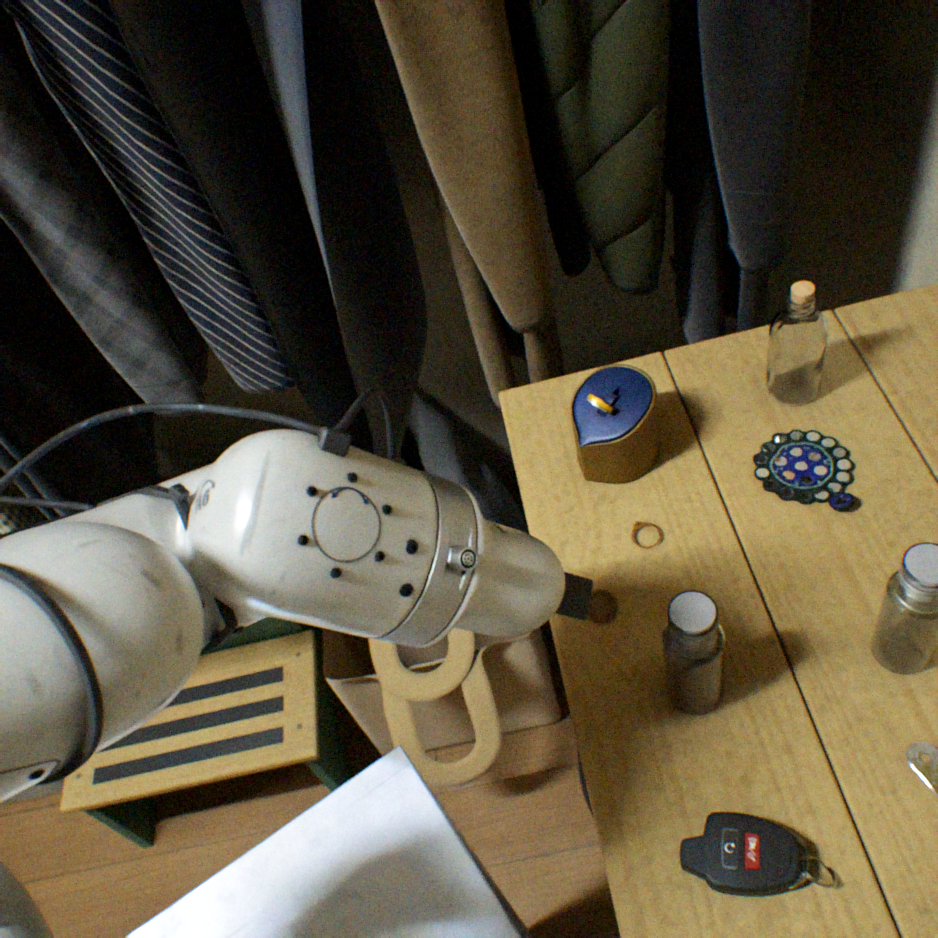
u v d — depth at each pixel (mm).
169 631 307
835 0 920
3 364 887
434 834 732
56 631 286
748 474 654
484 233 722
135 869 1507
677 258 864
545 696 1423
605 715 566
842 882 482
